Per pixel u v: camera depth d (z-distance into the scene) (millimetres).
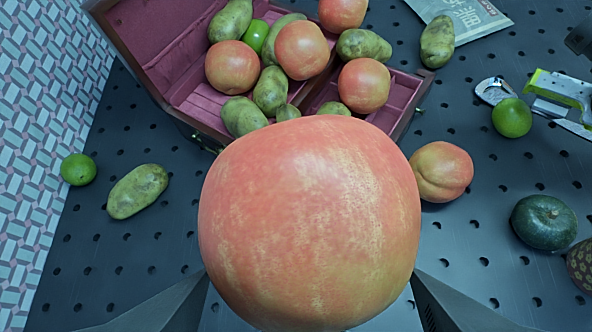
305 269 90
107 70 691
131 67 445
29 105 504
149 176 512
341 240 90
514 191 481
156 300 106
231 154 109
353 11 495
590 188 469
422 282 117
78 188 572
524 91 427
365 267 93
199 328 446
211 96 538
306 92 509
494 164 504
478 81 577
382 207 95
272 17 609
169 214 529
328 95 580
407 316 423
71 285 494
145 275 488
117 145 605
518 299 417
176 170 566
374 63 483
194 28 519
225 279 99
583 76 557
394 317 424
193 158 573
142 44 468
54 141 547
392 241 96
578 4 633
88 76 635
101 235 526
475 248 451
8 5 475
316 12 707
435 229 481
